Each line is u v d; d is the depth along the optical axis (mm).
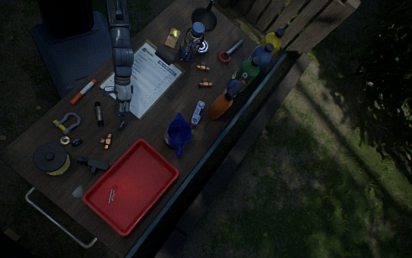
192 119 1207
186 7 1440
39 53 1860
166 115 1252
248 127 2096
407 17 2061
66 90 1770
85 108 1167
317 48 2742
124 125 1173
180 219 1787
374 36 2429
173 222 1875
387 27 2172
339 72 2740
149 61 1296
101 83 1210
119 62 1006
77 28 1807
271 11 2366
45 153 973
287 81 2308
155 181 1157
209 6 1340
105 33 1934
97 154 1130
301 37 2374
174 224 1797
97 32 1920
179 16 1414
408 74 2028
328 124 2545
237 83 1109
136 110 1216
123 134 1179
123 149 1162
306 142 2412
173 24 1392
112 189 1102
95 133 1150
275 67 1396
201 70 1361
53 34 1795
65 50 1827
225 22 1479
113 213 1083
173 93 1290
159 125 1231
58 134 1112
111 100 1205
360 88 2749
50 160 967
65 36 1820
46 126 1108
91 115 1166
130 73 1049
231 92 1091
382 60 2443
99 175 1110
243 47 1465
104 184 1103
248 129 2090
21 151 1061
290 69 2354
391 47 2262
